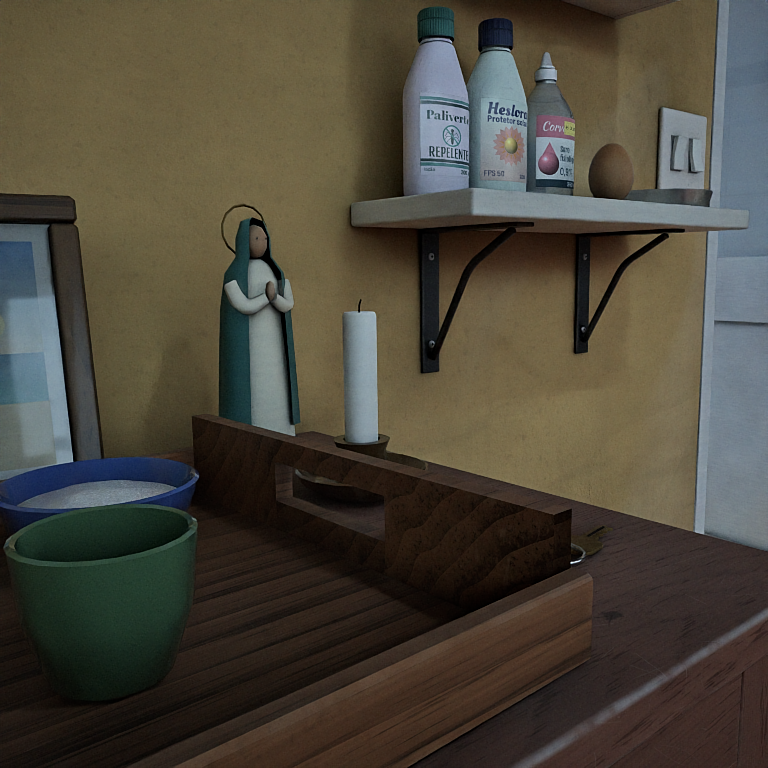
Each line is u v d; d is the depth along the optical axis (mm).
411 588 342
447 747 237
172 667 270
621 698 263
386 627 305
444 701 233
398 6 735
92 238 575
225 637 298
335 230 715
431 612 318
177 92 606
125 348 600
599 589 352
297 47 670
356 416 498
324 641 294
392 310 769
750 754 360
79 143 563
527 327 904
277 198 673
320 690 206
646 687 271
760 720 363
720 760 340
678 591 349
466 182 710
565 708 257
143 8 582
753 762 363
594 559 389
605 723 254
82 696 251
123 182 586
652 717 273
